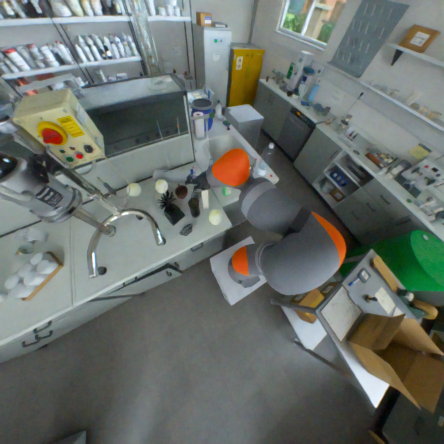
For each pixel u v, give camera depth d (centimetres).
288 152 266.8
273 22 232.1
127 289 102.2
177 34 222.5
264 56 278.4
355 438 109.6
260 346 139.2
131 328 135.0
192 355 130.6
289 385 125.4
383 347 58.0
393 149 167.8
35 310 65.7
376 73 153.8
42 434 93.2
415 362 61.2
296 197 236.7
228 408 114.4
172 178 110.8
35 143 39.6
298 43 213.7
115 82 70.3
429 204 125.5
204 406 113.6
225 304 155.4
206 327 143.2
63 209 40.3
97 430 98.7
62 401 103.4
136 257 85.0
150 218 86.3
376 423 115.0
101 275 77.9
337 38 170.6
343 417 116.1
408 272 111.6
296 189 245.3
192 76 287.2
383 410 119.6
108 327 132.6
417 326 62.7
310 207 230.2
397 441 96.2
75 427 97.7
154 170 111.1
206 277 166.9
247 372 128.1
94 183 90.7
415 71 128.5
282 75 244.3
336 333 78.3
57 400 103.2
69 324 99.9
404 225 142.5
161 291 154.6
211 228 99.1
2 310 63.5
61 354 117.5
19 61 143.8
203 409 112.5
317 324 132.4
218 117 162.7
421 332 61.8
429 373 55.7
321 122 200.9
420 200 132.0
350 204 190.5
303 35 206.8
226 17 233.7
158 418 106.7
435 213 124.9
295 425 111.9
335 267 25.8
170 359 127.2
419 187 144.2
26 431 92.6
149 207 101.9
